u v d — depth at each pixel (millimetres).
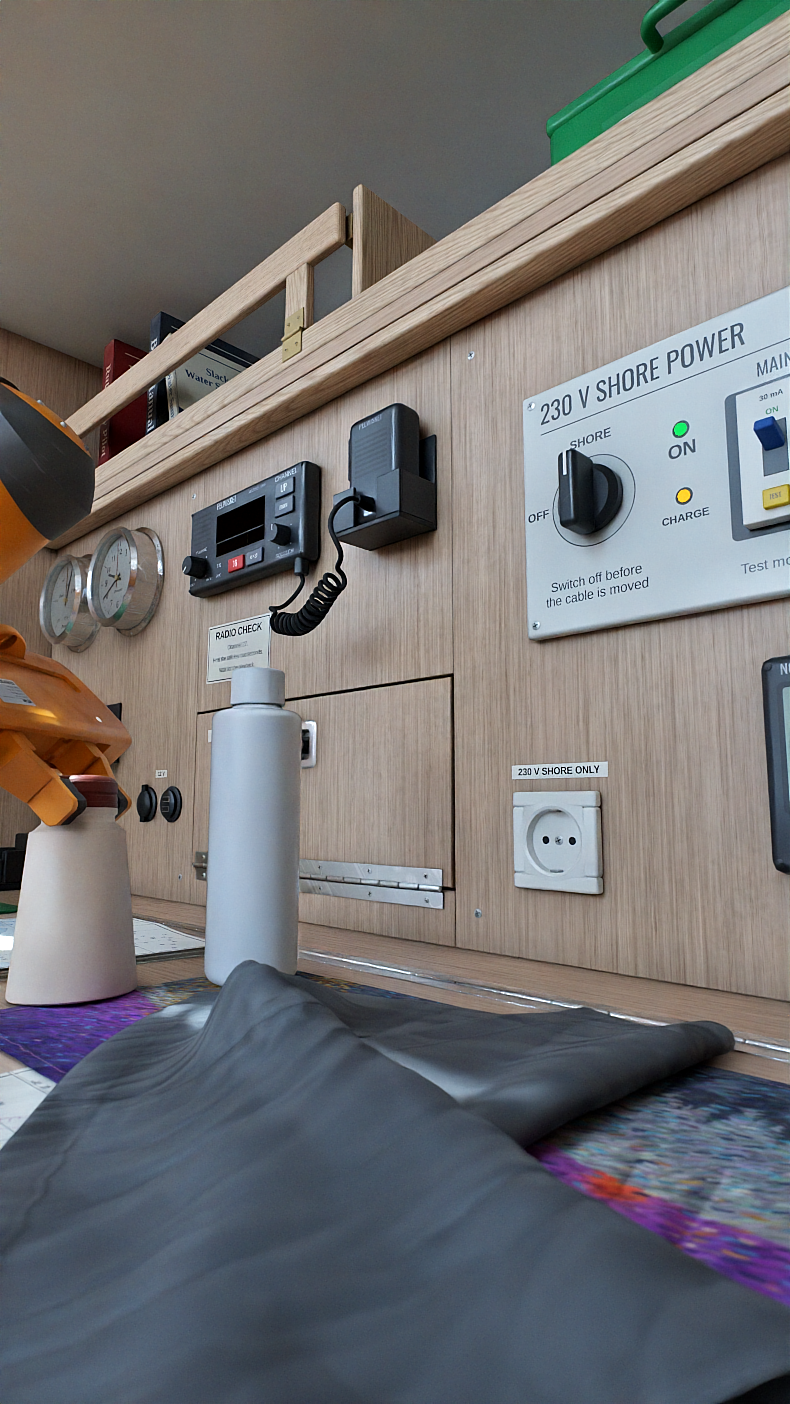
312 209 860
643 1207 187
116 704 921
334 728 648
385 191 834
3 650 432
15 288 992
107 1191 191
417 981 432
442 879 551
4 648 432
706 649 436
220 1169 181
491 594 546
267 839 415
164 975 449
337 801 637
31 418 503
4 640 432
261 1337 126
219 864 415
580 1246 135
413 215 868
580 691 489
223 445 778
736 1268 163
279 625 620
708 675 434
